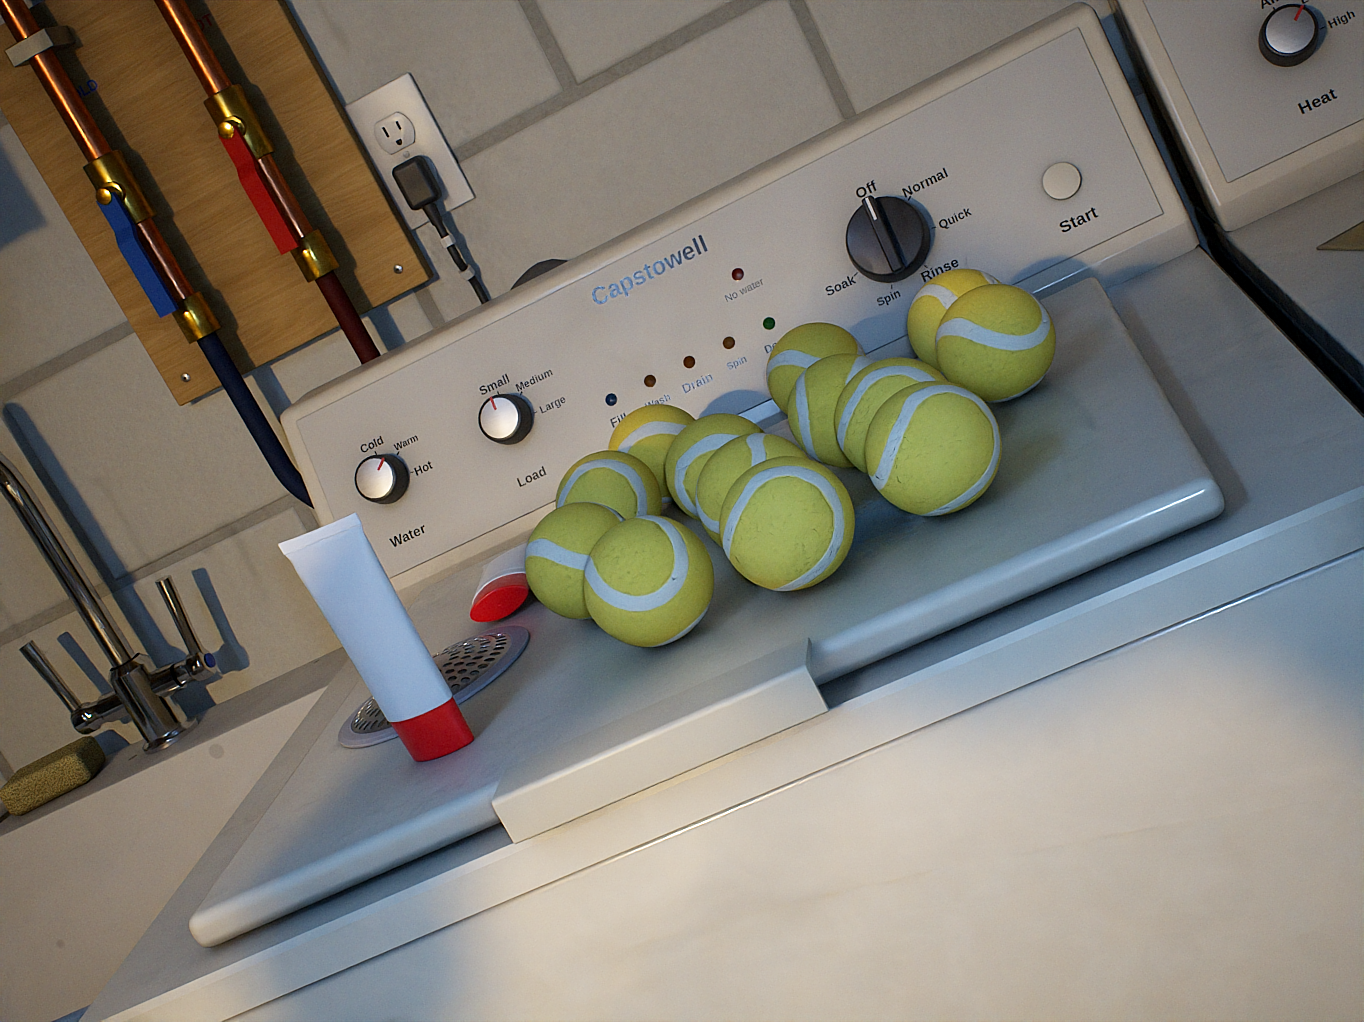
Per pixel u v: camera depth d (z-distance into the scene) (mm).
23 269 1582
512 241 1528
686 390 1314
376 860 865
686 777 811
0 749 1732
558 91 1487
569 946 845
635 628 888
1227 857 797
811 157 1295
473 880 837
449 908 843
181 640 1676
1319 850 791
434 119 1504
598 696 894
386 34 1487
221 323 1555
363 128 1506
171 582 1594
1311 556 749
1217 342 1012
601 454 1110
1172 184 1231
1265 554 751
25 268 1581
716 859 823
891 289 1276
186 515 1637
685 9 1456
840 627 816
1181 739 782
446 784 883
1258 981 814
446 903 843
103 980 1641
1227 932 808
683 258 1317
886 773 802
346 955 857
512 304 1353
